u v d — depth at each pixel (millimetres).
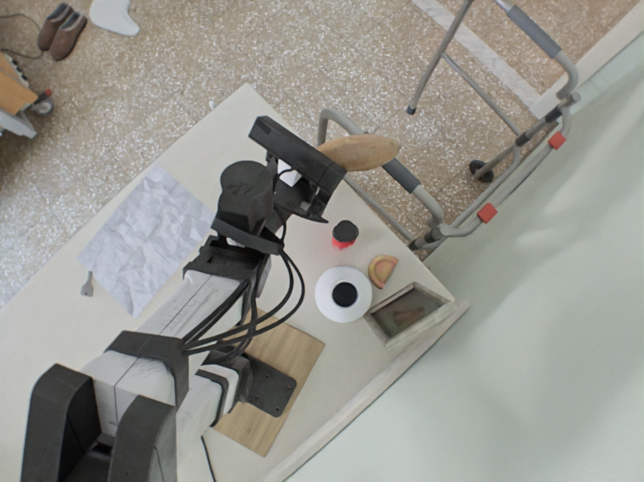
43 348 604
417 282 601
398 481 312
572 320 310
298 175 448
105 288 619
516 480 209
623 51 1058
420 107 1622
